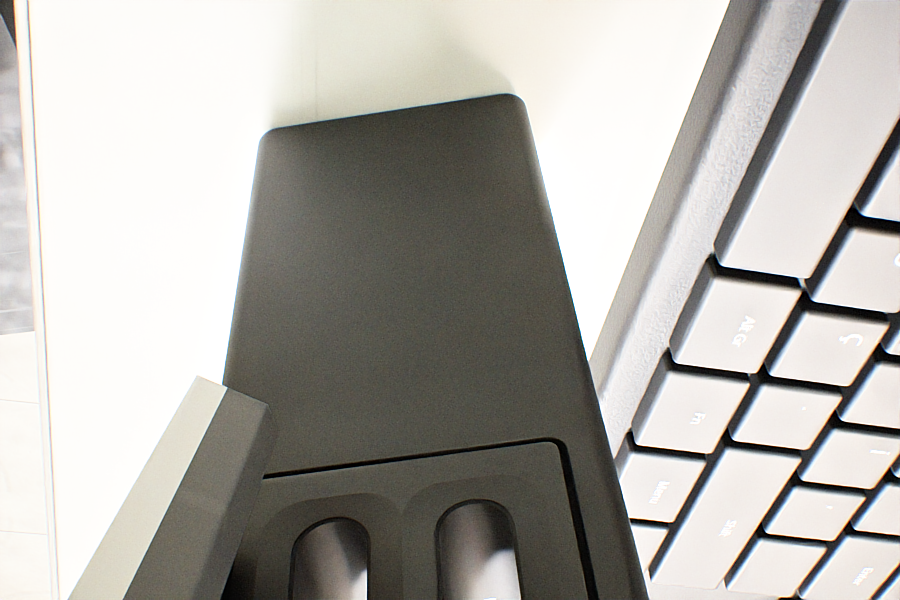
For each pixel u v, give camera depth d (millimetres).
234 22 151
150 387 204
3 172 952
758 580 231
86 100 159
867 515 214
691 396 189
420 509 99
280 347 122
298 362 119
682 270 176
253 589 93
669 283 178
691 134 163
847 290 171
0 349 1338
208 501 74
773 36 146
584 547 95
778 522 216
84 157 166
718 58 155
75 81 156
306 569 101
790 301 173
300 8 150
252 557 96
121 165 167
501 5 152
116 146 165
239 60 155
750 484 207
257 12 150
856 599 236
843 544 222
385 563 94
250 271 134
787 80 151
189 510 72
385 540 96
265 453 85
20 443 1470
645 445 199
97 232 177
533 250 129
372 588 92
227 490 76
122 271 183
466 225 135
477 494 99
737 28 149
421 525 97
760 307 174
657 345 188
